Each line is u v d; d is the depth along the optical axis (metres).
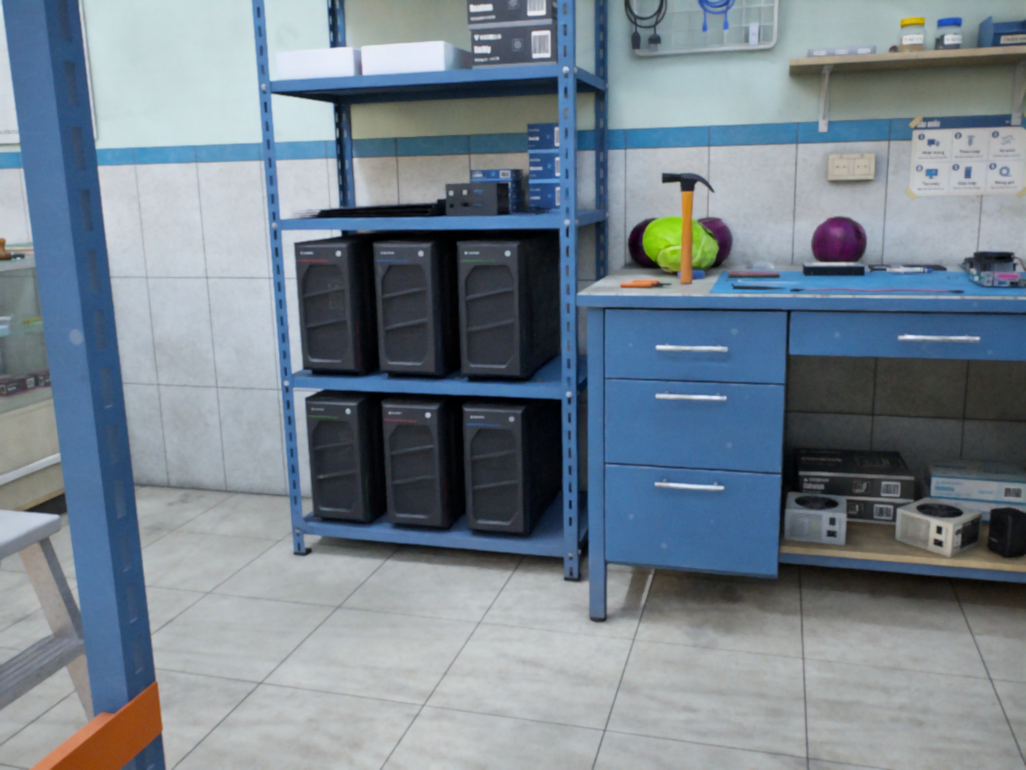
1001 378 2.700
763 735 1.905
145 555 2.916
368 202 3.115
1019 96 2.538
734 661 2.197
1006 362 2.687
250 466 3.458
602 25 2.790
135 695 0.857
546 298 2.790
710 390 2.194
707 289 2.234
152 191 3.329
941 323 2.028
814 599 2.507
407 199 3.076
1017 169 2.578
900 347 2.061
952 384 2.739
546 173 2.740
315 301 2.717
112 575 0.822
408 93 2.992
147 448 3.568
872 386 2.801
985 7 2.519
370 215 2.652
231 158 3.218
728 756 1.839
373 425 2.828
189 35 3.165
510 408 2.618
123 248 3.411
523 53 2.433
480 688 2.107
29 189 0.762
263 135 2.626
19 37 0.735
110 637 0.837
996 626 2.336
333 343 2.729
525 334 2.582
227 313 3.350
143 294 3.429
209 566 2.820
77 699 2.101
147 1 3.181
